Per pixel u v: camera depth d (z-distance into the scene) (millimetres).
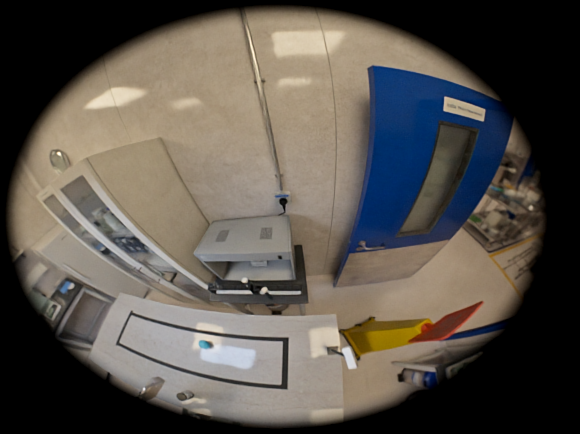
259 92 489
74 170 310
